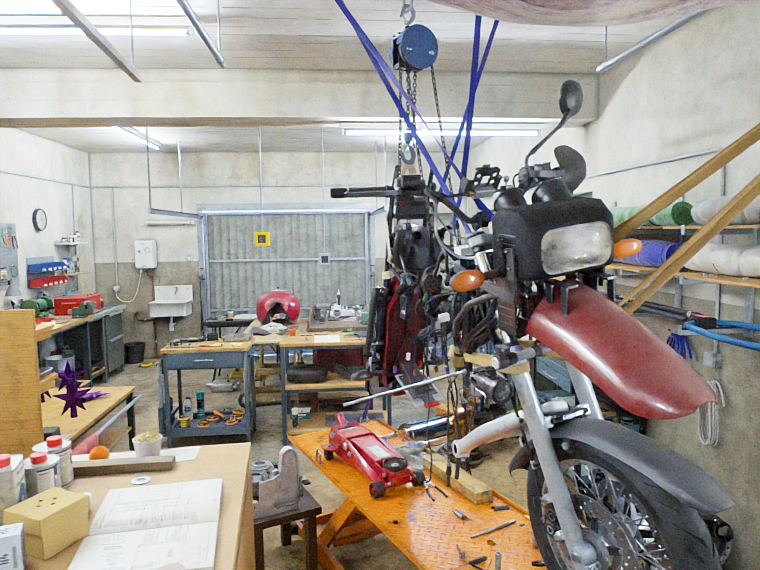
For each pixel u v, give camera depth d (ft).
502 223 4.981
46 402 10.065
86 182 24.507
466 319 6.243
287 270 26.030
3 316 7.294
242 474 5.330
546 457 5.150
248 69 12.542
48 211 21.105
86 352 19.581
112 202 24.969
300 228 25.877
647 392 4.033
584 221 4.837
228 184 25.424
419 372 9.059
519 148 18.965
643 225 10.656
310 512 8.842
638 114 11.608
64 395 9.119
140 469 5.387
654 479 4.287
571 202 5.007
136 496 4.776
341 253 26.189
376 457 8.806
